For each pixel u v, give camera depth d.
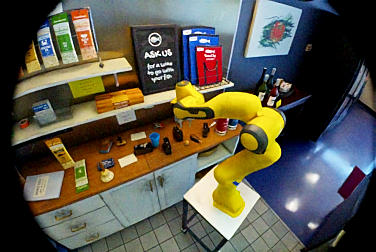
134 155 1.143
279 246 1.478
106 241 1.420
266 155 0.586
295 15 1.504
